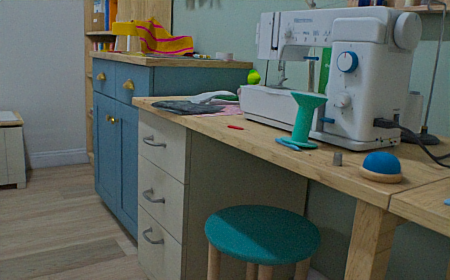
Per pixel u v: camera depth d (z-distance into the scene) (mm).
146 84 1390
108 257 1633
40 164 2716
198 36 1998
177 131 1090
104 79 1806
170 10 2188
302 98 719
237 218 1073
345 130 750
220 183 1154
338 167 626
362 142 724
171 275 1216
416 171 627
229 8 1742
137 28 1792
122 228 1904
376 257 585
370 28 680
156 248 1304
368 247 589
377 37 671
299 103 737
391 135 767
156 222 1282
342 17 758
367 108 708
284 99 865
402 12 703
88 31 2666
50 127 2708
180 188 1105
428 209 467
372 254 583
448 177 608
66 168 2751
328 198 1338
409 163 674
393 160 559
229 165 1156
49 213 2014
